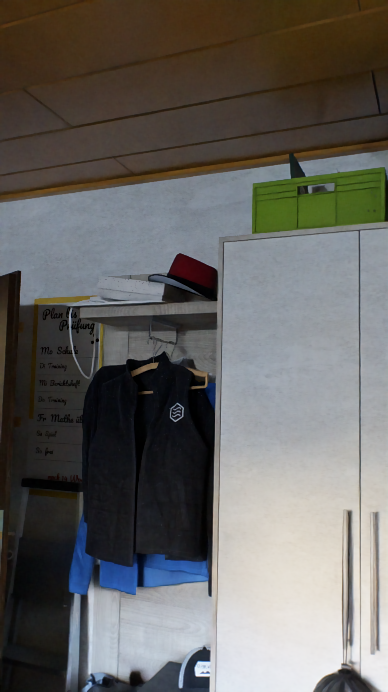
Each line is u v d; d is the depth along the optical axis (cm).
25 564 250.4
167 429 206.5
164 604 232.2
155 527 203.8
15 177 258.8
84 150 228.9
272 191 196.4
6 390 207.2
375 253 162.2
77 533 234.1
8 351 208.4
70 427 259.0
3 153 233.5
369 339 160.7
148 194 254.6
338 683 149.5
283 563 164.2
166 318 223.7
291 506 164.8
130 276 251.5
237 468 171.8
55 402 263.2
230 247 178.9
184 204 247.4
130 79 177.3
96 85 181.1
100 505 213.3
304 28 151.3
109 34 155.6
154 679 213.1
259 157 231.8
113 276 254.4
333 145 219.5
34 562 249.1
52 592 242.9
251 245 176.4
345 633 152.7
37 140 220.9
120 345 250.0
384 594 153.4
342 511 159.4
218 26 151.3
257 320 173.5
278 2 141.7
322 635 158.5
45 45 161.1
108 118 202.3
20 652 246.3
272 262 173.4
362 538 156.8
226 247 179.4
